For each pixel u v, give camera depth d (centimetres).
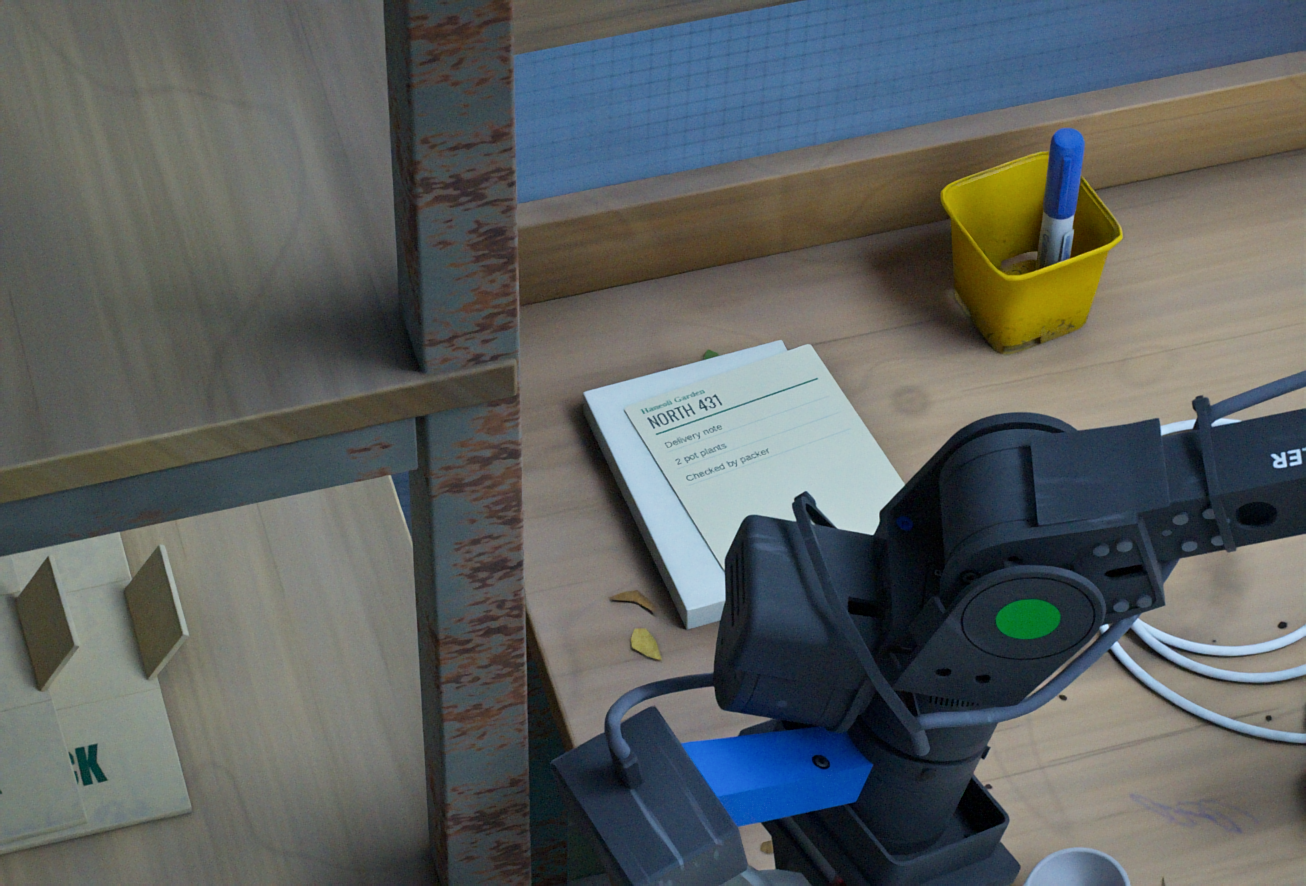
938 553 144.3
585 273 200.7
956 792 149.9
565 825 228.9
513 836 150.0
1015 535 137.6
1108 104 203.2
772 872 157.5
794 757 147.0
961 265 198.9
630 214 198.4
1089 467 138.8
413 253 124.7
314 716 158.9
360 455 130.6
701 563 188.1
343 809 155.8
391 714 159.0
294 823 155.3
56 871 153.6
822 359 199.1
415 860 154.2
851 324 200.8
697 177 199.3
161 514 130.0
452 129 120.3
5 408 127.3
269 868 153.9
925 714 142.8
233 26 139.5
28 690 158.6
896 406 197.1
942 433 195.9
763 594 142.2
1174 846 179.3
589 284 201.5
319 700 159.4
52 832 154.4
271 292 130.9
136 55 138.5
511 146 121.6
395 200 126.1
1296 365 199.2
